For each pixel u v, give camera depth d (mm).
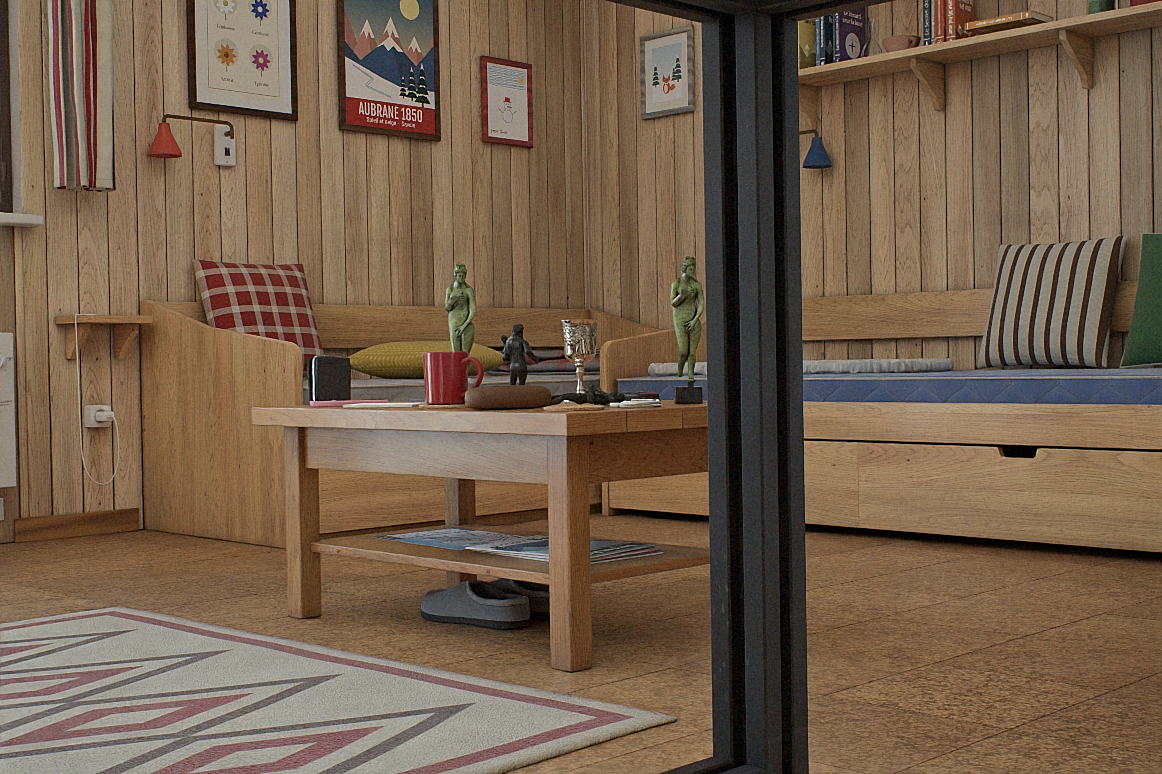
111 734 1975
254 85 4806
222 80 4721
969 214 4698
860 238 4995
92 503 4415
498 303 5578
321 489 3996
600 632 2687
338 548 2825
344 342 5035
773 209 986
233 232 4762
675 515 4686
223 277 4608
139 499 4524
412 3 5271
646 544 2677
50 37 4238
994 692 2157
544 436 2391
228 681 2296
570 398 2617
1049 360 4302
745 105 980
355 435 2760
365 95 5123
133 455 4510
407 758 1829
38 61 4298
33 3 4288
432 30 5337
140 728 2005
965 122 4701
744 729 1007
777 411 1004
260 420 2883
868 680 2251
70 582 3435
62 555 3941
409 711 2077
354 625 2803
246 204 4801
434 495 4277
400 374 4751
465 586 2801
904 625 2708
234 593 3224
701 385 4465
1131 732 1917
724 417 999
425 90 5313
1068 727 1948
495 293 5568
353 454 2765
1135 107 4304
